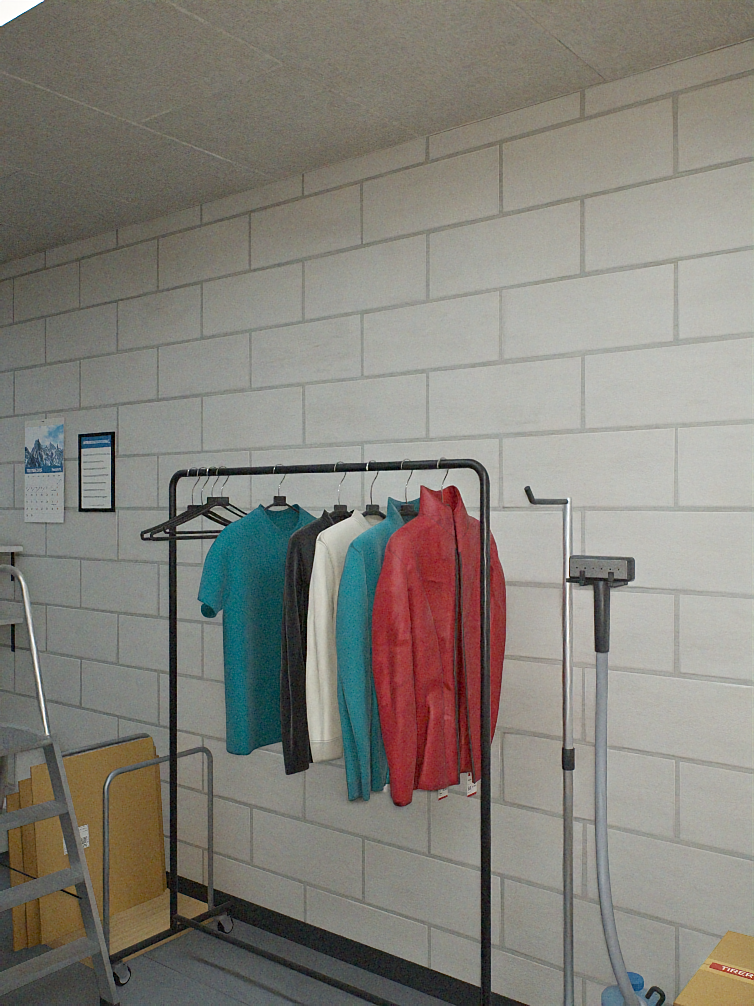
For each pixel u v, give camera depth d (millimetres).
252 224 3278
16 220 3642
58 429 3994
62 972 2955
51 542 4043
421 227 2829
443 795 2586
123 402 3734
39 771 3122
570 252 2527
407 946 2867
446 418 2775
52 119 2689
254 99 2560
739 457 2251
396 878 2892
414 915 2850
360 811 2981
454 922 2760
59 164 3045
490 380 2682
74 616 3940
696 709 2316
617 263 2442
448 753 2357
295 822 3157
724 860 2276
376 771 2312
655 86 2379
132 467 3697
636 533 2412
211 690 3413
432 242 2806
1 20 2000
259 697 2636
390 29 2185
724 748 2274
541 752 2582
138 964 3005
